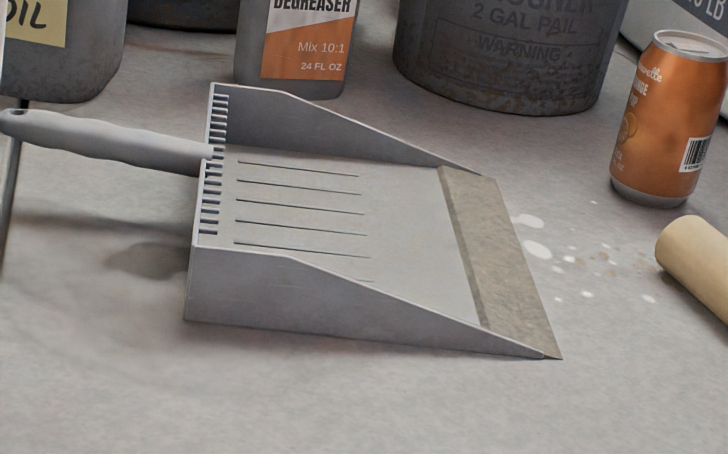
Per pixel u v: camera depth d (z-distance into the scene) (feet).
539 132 3.392
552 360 2.343
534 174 3.125
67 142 2.467
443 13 3.414
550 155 3.256
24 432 1.899
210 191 2.391
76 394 2.005
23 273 2.305
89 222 2.521
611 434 2.157
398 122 3.285
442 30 3.433
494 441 2.081
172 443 1.934
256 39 3.205
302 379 2.149
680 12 3.862
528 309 2.487
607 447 2.120
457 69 3.446
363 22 4.005
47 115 2.469
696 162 3.008
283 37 3.199
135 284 2.337
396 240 2.646
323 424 2.044
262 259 2.201
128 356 2.124
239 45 3.274
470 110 3.454
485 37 3.375
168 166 2.505
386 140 2.980
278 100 2.914
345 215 2.714
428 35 3.474
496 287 2.526
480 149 3.213
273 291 2.233
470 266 2.577
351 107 3.325
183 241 2.515
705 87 2.900
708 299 2.570
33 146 2.790
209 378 2.106
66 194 2.612
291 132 2.954
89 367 2.077
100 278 2.335
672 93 2.913
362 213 2.731
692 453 2.146
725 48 2.976
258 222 2.612
